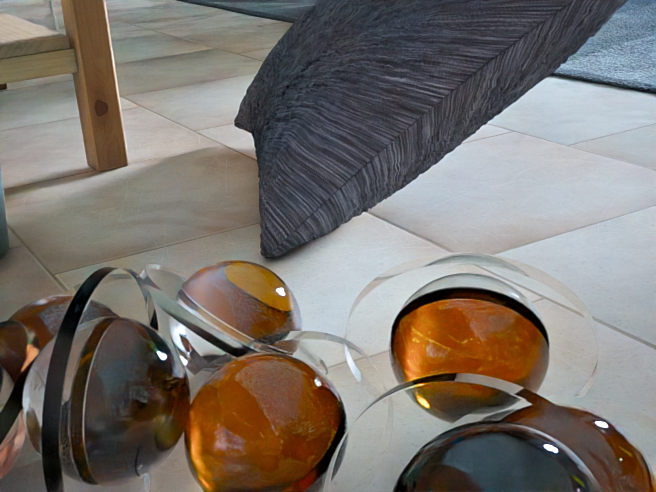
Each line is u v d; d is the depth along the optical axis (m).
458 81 0.932
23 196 1.198
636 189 1.067
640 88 1.489
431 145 0.967
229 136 1.405
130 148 1.381
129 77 1.886
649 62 1.657
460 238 0.965
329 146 0.938
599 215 0.999
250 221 1.054
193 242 1.006
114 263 0.966
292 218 0.931
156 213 1.102
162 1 3.041
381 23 0.971
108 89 1.248
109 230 1.058
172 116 1.551
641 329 0.758
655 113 1.362
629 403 0.658
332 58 0.992
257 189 1.160
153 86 1.788
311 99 0.976
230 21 2.519
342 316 0.816
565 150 1.224
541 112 1.413
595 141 1.253
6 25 1.348
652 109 1.384
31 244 1.033
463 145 1.278
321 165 0.937
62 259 0.985
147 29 2.483
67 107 1.667
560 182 1.107
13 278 0.946
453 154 1.242
